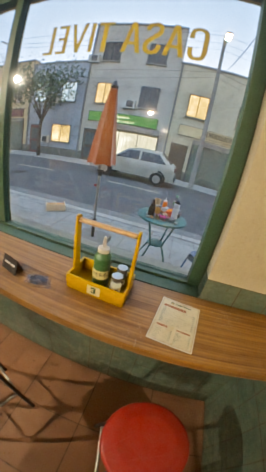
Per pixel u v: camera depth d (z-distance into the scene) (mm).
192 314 664
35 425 788
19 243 845
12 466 545
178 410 1040
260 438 490
